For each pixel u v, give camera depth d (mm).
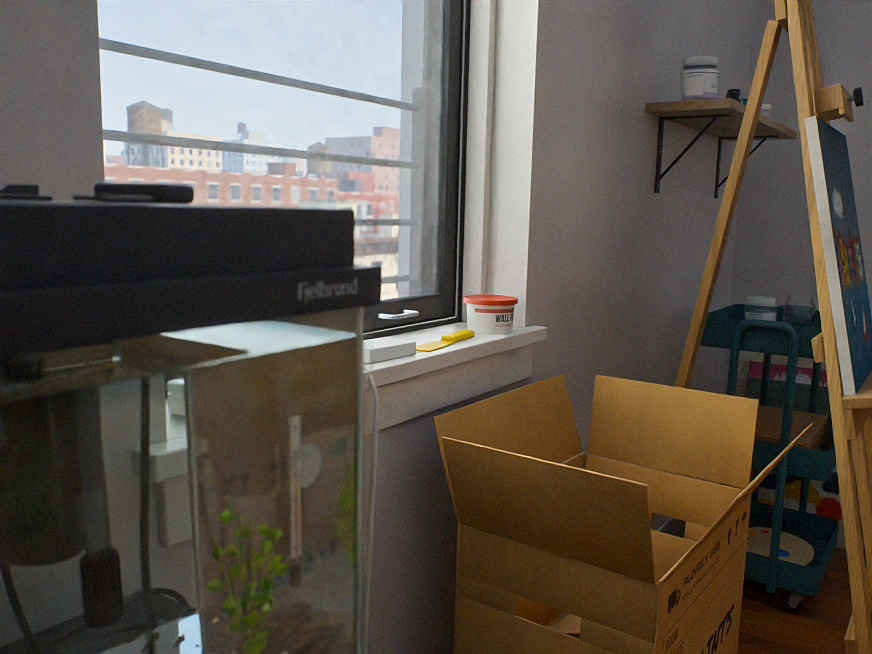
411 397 1151
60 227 293
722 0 2282
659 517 2304
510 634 1076
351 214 429
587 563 987
